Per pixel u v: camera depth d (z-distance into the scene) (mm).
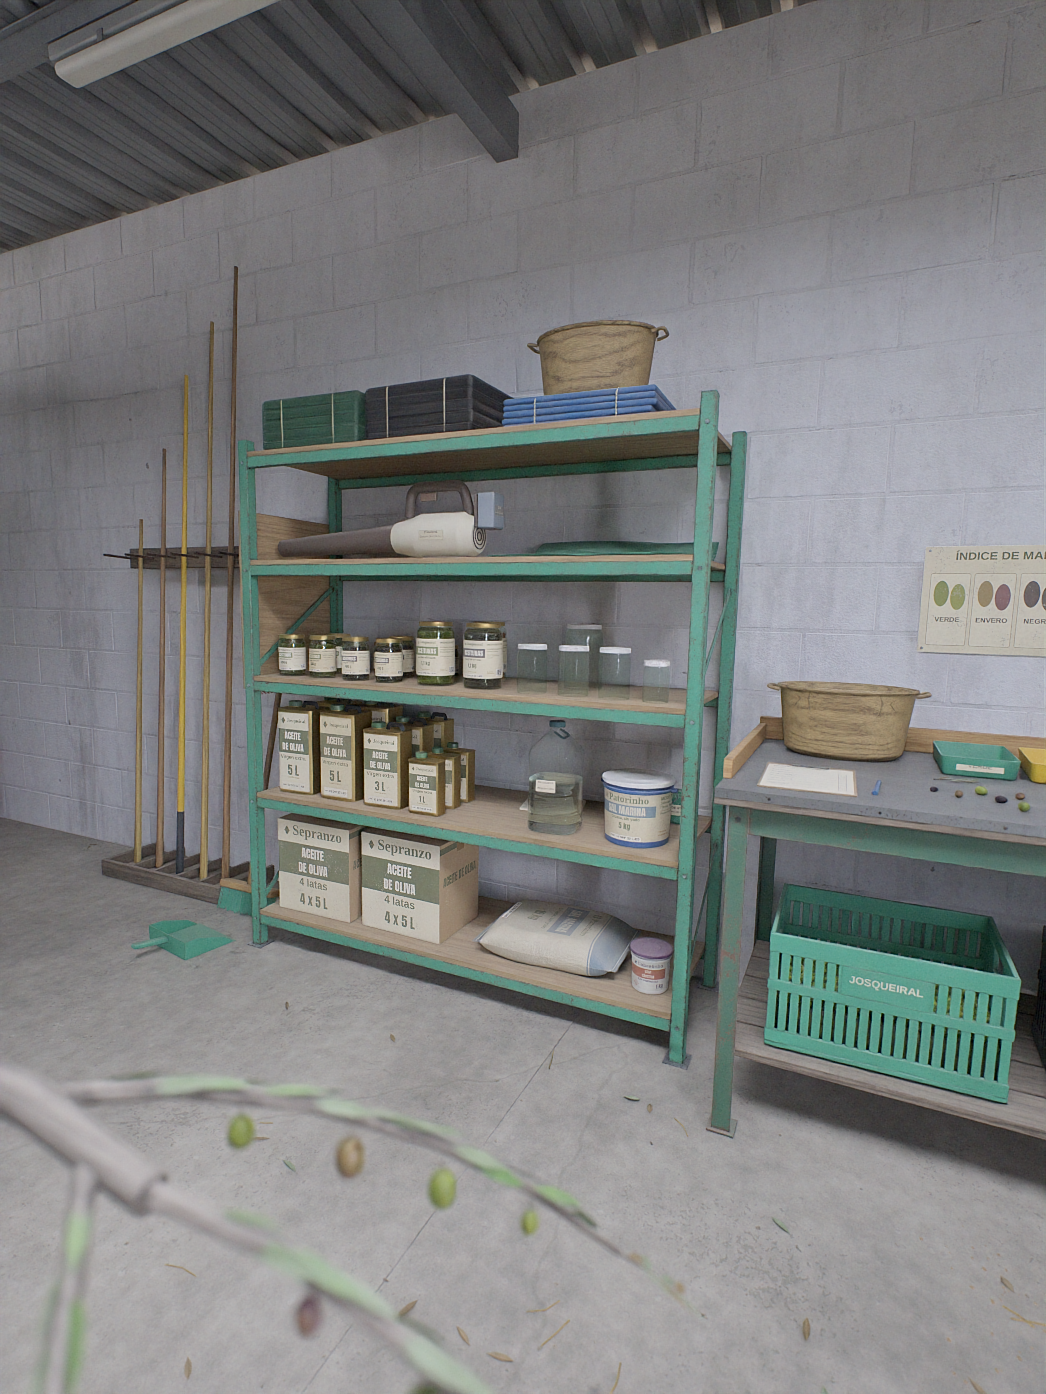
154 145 2866
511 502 2644
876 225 2070
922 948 1932
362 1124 492
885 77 2023
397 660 2425
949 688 2119
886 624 2169
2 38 2322
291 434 2430
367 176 2751
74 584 3730
